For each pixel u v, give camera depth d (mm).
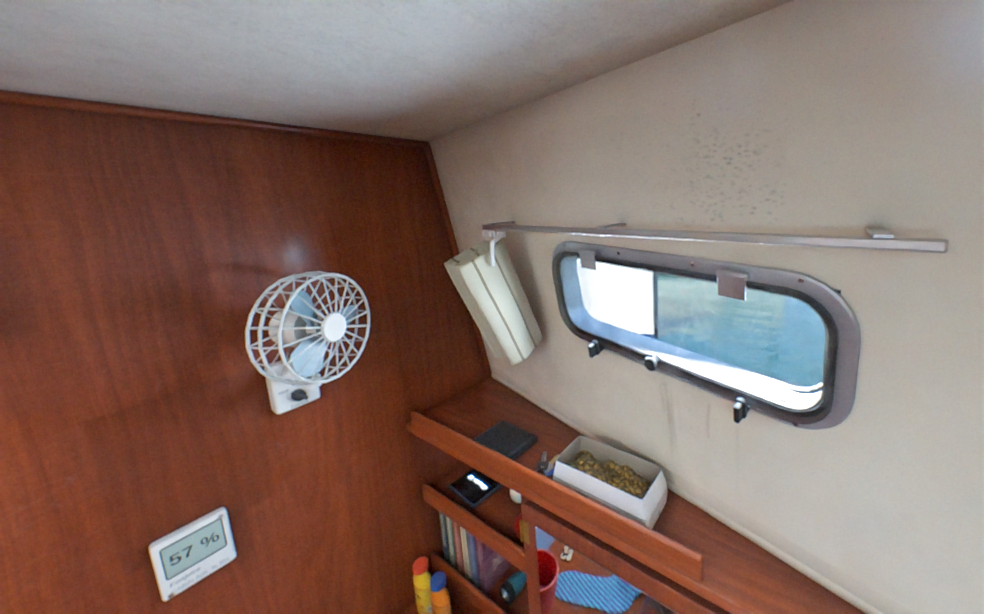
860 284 340
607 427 734
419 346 907
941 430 332
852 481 407
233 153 606
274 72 413
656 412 610
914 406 341
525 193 673
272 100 514
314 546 736
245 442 638
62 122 470
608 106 477
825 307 362
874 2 274
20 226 450
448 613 844
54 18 286
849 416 386
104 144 498
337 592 777
